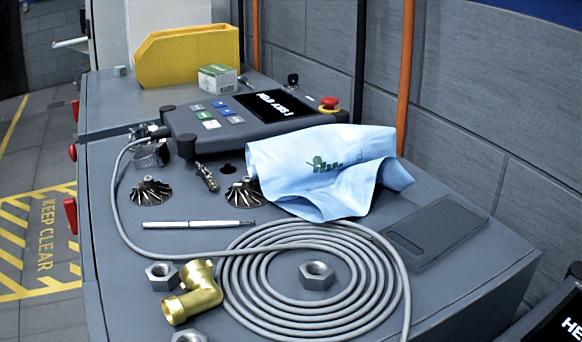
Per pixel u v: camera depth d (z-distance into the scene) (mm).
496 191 560
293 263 427
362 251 433
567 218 439
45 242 1936
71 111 3861
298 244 441
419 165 719
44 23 4441
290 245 438
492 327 433
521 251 420
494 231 460
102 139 725
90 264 417
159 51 981
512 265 403
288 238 456
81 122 812
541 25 419
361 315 353
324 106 719
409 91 701
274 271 415
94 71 1241
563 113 422
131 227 480
